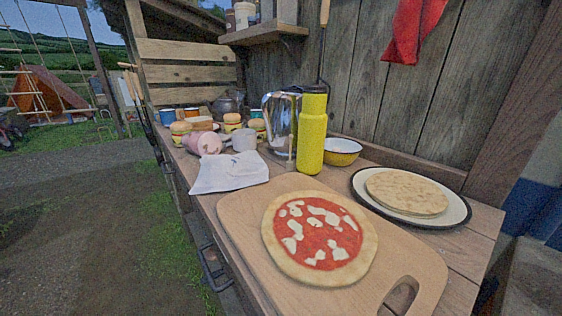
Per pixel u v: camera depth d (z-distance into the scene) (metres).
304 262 0.267
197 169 0.564
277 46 0.909
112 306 1.009
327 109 0.763
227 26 0.988
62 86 4.734
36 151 2.855
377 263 0.276
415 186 0.445
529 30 0.352
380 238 0.317
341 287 0.245
